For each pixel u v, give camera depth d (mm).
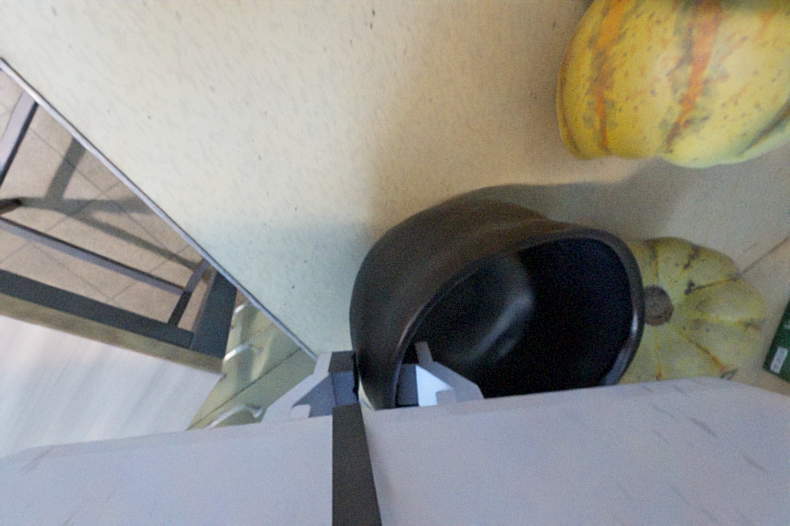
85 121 110
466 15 137
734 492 54
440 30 136
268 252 150
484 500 57
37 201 800
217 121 123
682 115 107
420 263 108
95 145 114
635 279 121
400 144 150
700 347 157
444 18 135
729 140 105
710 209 253
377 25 128
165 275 968
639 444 64
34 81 102
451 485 60
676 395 76
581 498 56
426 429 73
